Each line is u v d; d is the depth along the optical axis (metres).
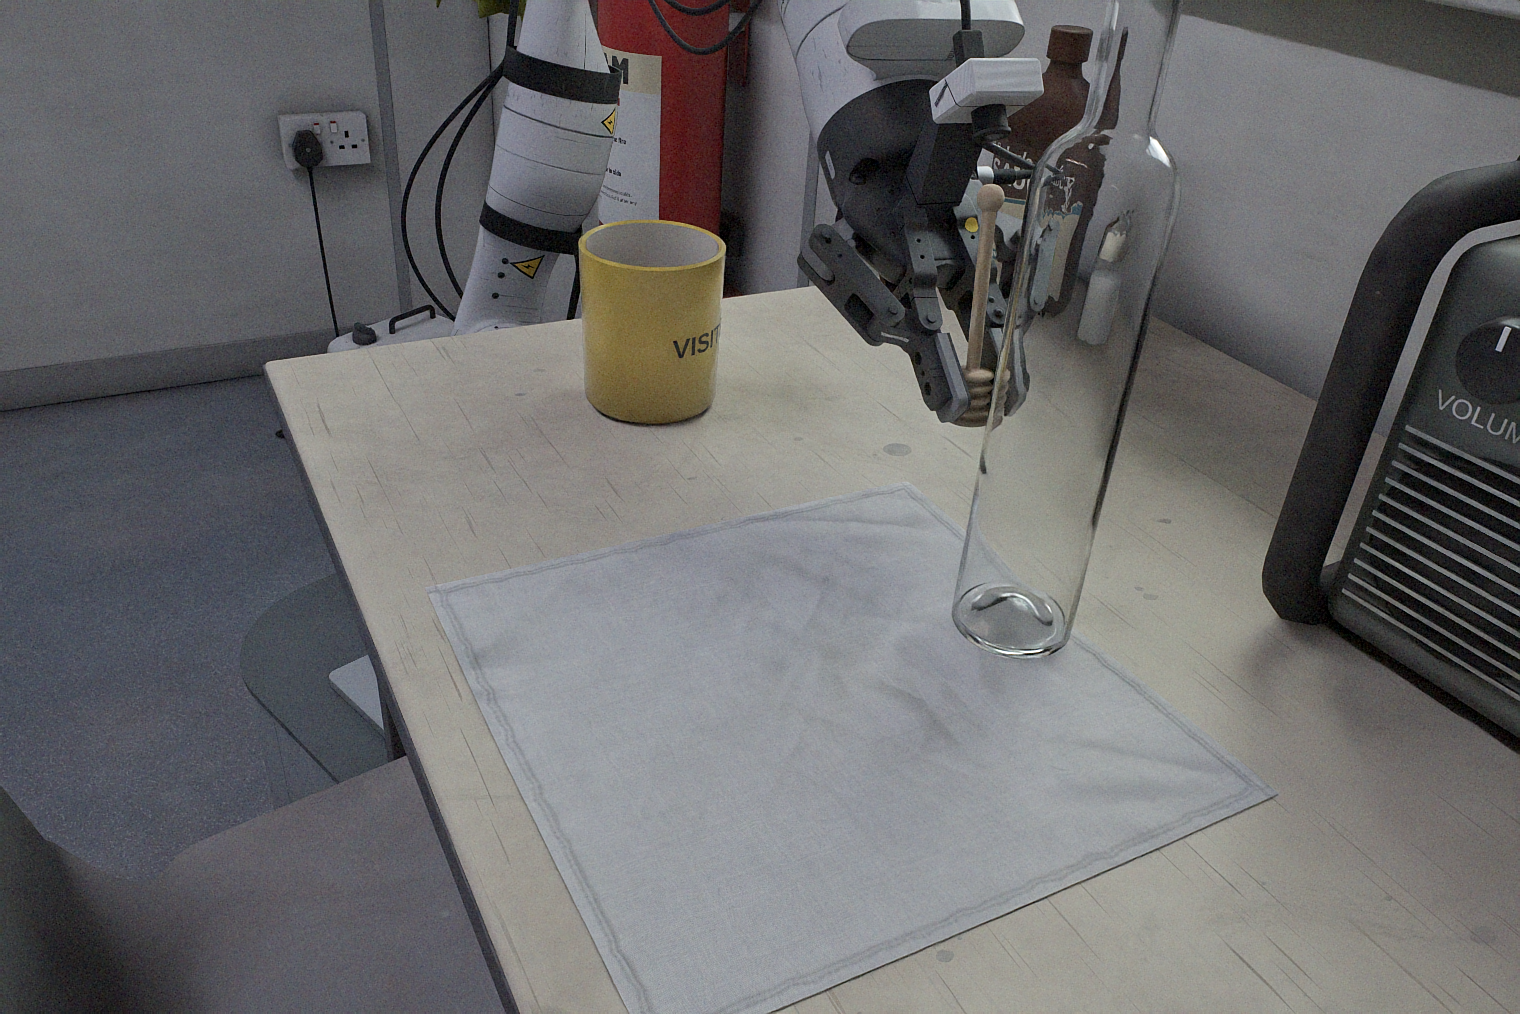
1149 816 0.443
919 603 0.550
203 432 2.137
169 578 1.763
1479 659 0.474
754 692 0.490
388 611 0.523
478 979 0.707
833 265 0.553
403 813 0.795
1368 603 0.508
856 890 0.406
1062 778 0.458
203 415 2.190
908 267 0.560
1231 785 0.460
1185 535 0.616
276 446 2.110
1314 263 0.768
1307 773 0.470
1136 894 0.413
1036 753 0.469
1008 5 0.555
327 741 1.075
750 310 0.838
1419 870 0.430
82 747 1.462
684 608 0.536
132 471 2.011
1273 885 0.420
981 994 0.375
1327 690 0.515
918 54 0.557
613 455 0.652
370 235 2.309
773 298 0.860
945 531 0.604
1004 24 0.552
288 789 1.161
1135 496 0.647
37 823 1.357
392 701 0.483
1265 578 0.532
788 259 1.382
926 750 0.467
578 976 0.372
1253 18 0.772
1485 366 0.432
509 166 0.955
